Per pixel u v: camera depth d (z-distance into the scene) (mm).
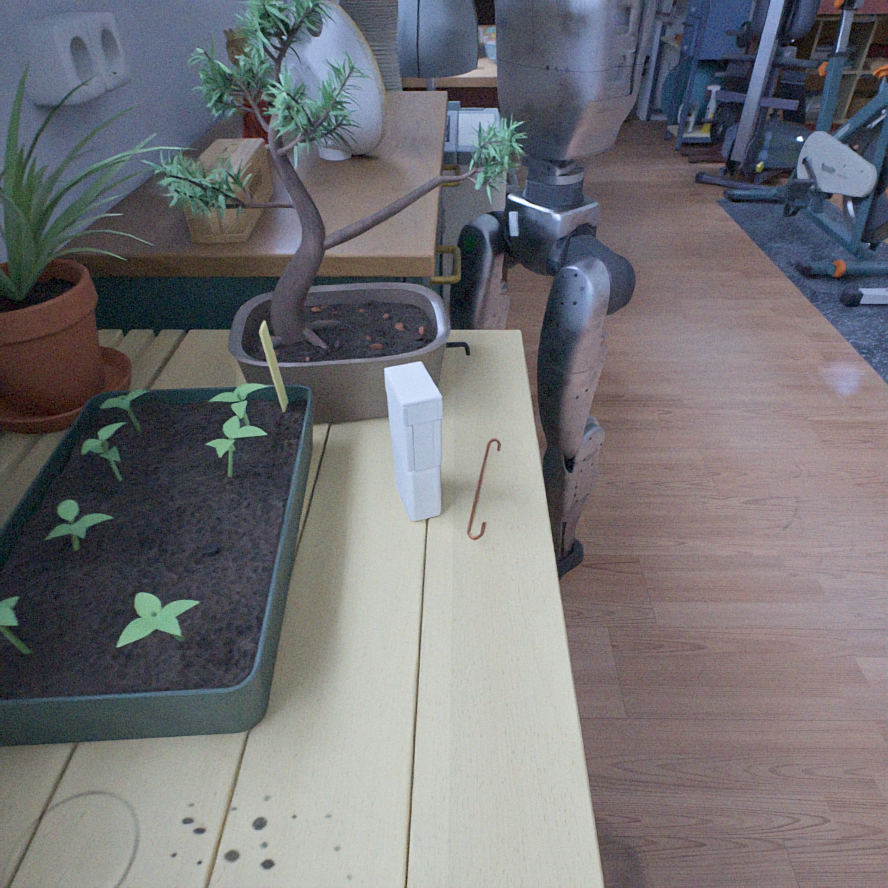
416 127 973
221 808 275
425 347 465
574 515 1277
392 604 358
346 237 450
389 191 735
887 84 2414
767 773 1064
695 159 3812
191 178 383
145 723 281
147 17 800
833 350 2127
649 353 2120
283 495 368
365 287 543
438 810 274
